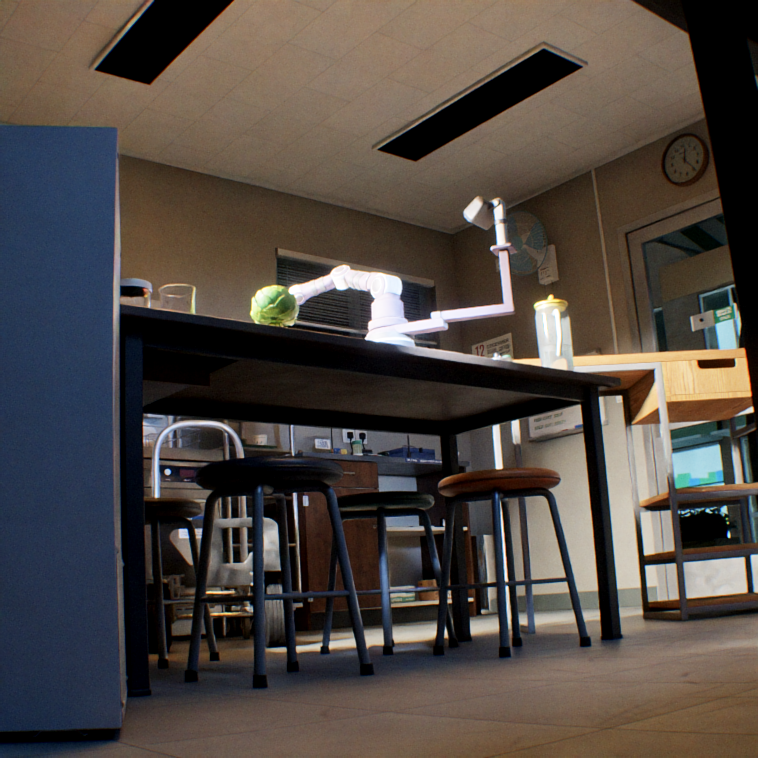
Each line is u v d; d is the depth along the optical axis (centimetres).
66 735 115.8
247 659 273.1
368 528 524.0
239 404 271.7
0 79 446.9
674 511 331.3
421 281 656.5
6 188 128.0
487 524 633.8
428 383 258.3
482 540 600.2
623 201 565.8
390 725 120.7
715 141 84.1
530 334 618.3
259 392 257.6
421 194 621.5
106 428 124.1
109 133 133.3
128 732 123.0
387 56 454.6
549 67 465.8
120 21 409.7
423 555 602.3
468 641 304.5
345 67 462.7
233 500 479.5
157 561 257.7
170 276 536.0
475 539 600.4
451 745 101.7
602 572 263.4
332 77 471.4
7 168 128.7
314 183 595.6
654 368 343.0
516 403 293.6
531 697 140.6
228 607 451.0
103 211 130.5
